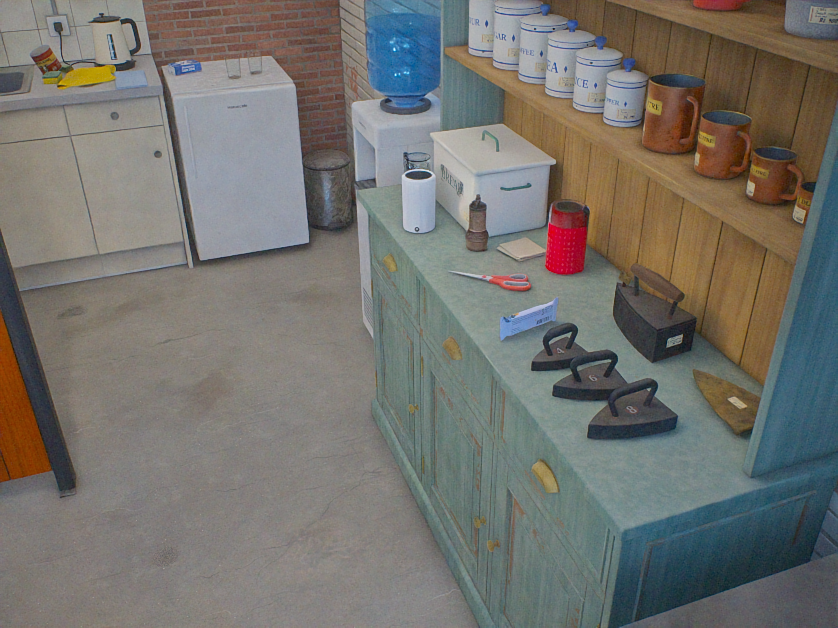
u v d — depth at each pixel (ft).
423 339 7.267
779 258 4.909
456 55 7.411
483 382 5.984
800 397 4.322
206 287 12.426
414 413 8.005
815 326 4.076
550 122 7.300
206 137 11.982
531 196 7.172
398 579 7.550
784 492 4.715
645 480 4.527
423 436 7.856
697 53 5.266
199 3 12.846
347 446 9.185
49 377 10.423
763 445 4.417
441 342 6.760
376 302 8.633
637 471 4.591
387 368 8.731
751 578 5.060
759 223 4.193
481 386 6.041
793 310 3.971
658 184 5.931
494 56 6.953
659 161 4.982
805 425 4.463
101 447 9.224
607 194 6.616
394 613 7.224
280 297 12.132
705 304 5.676
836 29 3.720
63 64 12.435
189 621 7.178
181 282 12.574
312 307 11.866
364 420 9.585
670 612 4.079
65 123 11.281
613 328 5.899
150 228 12.425
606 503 4.378
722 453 4.713
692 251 5.698
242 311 11.793
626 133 5.442
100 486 8.674
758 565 5.013
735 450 4.735
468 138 7.576
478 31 7.204
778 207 4.364
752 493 4.459
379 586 7.483
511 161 7.041
